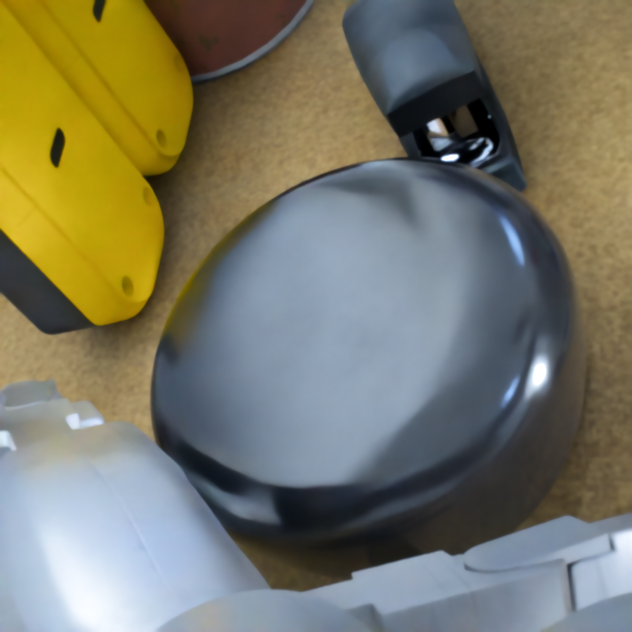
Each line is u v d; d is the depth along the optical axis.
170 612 0.210
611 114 0.415
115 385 0.441
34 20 0.419
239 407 0.324
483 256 0.319
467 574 0.239
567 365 0.309
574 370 0.314
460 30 0.392
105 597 0.215
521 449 0.302
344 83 0.481
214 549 0.226
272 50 0.511
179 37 0.501
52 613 0.219
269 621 0.190
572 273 0.323
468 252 0.321
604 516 0.336
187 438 0.327
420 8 0.398
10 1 0.411
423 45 0.382
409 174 0.347
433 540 0.308
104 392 0.441
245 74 0.510
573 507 0.341
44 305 0.425
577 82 0.430
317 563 0.315
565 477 0.347
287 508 0.305
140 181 0.453
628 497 0.336
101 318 0.429
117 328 0.457
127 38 0.462
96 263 0.418
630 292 0.373
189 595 0.214
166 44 0.488
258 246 0.355
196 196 0.480
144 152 0.467
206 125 0.502
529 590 0.234
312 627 0.188
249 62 0.511
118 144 0.459
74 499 0.234
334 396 0.313
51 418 0.294
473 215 0.328
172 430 0.332
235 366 0.333
